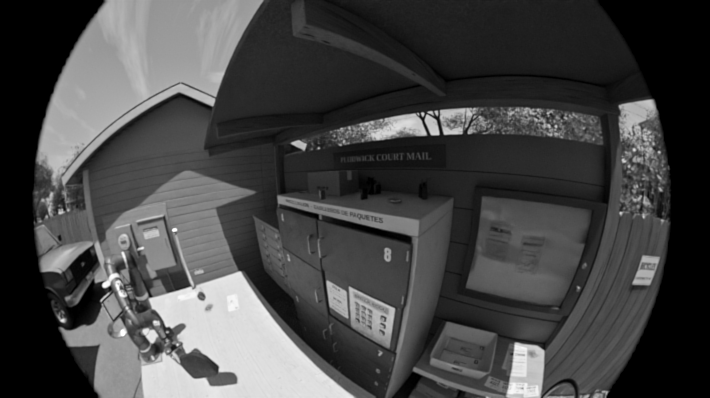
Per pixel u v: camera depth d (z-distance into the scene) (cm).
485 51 35.7
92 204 51.8
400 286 60.1
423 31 31.7
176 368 44.5
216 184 179.4
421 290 68.0
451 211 88.1
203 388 41.7
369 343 78.0
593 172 31.4
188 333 78.0
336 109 130.2
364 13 25.1
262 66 41.1
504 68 44.3
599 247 27.0
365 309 74.7
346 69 57.6
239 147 172.0
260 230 179.2
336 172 102.1
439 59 48.8
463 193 85.9
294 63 45.2
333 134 537.3
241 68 37.8
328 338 108.2
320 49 39.7
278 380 65.0
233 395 46.1
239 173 199.8
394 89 90.7
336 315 94.1
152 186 118.9
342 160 142.4
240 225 207.0
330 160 152.8
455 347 74.4
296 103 92.8
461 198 87.0
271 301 240.8
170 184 136.2
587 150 32.3
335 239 80.0
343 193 106.2
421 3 20.3
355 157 132.8
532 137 54.6
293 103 91.4
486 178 75.9
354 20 25.4
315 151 165.1
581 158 36.1
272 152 229.2
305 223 95.5
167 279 131.4
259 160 217.3
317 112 129.4
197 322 92.5
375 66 57.0
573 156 39.6
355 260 73.6
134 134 90.5
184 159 145.6
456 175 87.0
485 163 74.9
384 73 65.0
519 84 46.7
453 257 94.1
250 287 154.2
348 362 98.3
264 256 188.2
